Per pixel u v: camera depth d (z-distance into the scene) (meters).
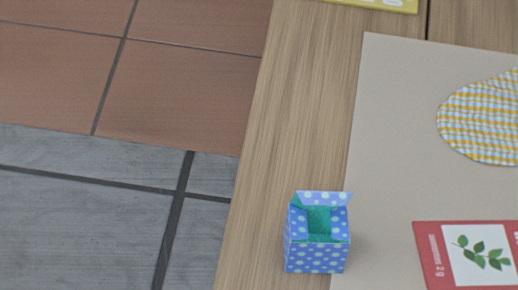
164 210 2.031
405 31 1.113
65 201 2.022
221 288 0.903
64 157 2.085
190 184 2.073
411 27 1.117
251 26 2.352
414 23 1.121
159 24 2.330
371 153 1.006
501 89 1.063
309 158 0.997
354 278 0.919
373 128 1.025
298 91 1.047
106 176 2.067
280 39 1.089
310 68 1.068
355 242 0.942
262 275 0.914
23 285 1.901
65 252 1.953
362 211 0.964
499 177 1.002
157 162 2.099
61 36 2.283
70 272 1.928
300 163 0.993
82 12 2.332
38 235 1.970
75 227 1.988
